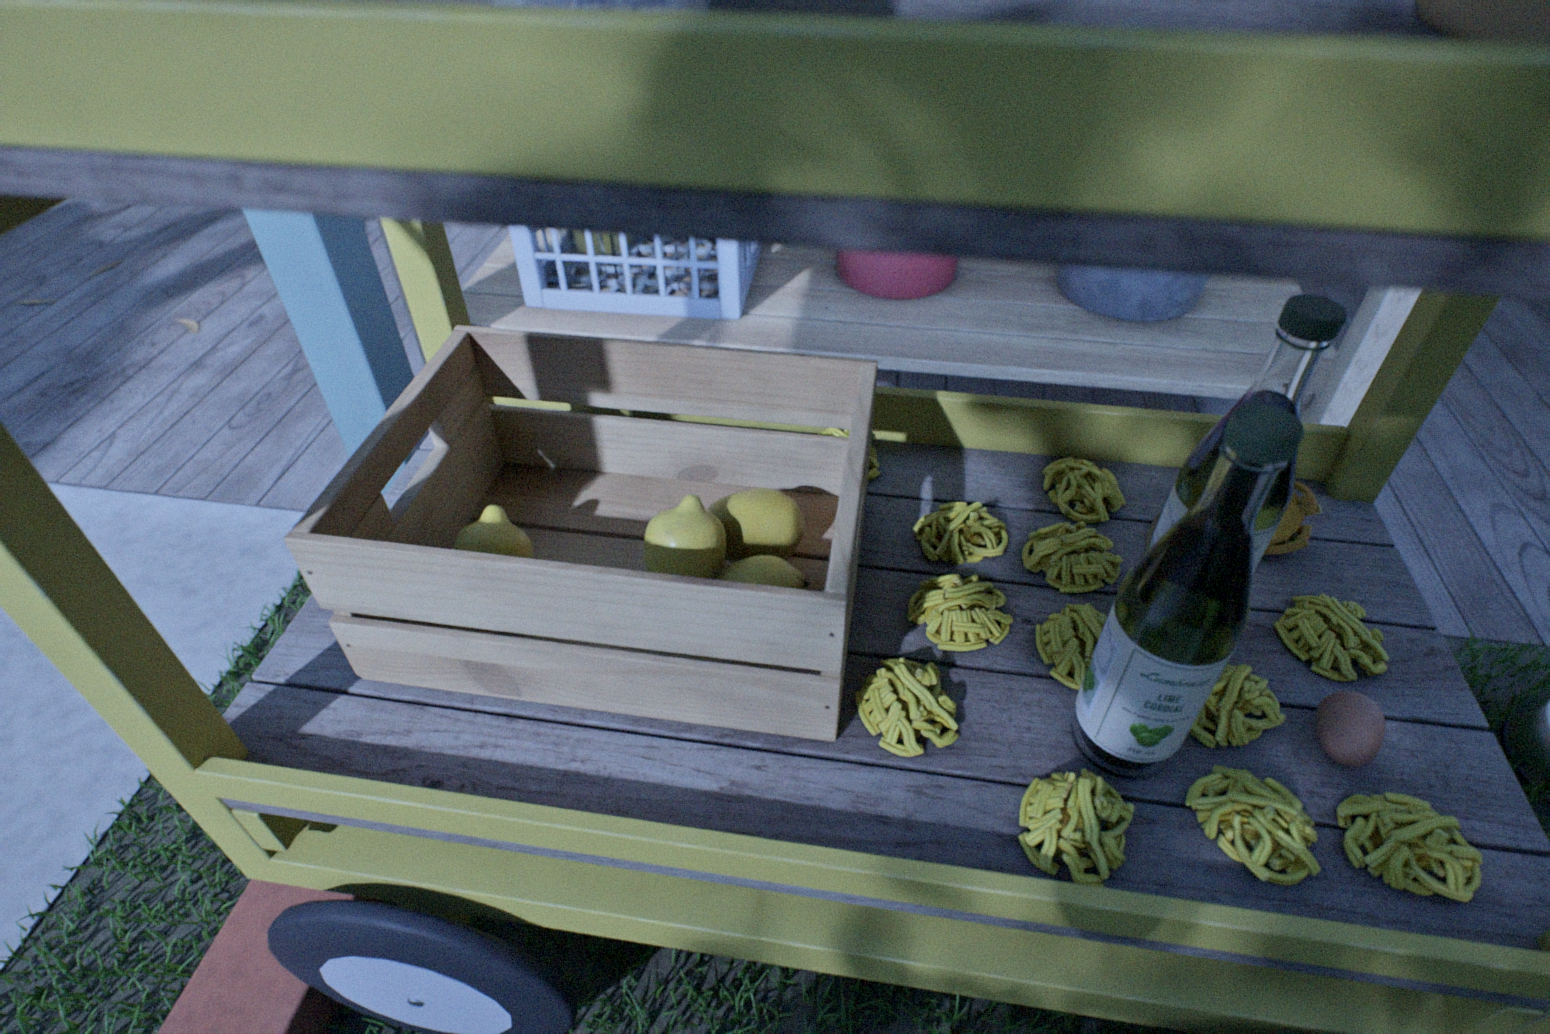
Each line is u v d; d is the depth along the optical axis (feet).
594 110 0.824
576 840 1.888
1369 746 2.007
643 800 2.028
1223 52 0.714
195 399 5.135
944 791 2.043
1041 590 2.507
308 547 1.925
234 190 0.949
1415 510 4.405
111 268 6.343
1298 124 0.741
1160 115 0.752
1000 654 2.338
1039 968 2.050
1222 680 2.147
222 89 0.867
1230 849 1.925
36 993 2.737
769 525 2.396
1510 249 0.788
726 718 2.125
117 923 2.895
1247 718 2.138
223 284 6.162
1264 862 1.857
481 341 2.576
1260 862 1.858
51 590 1.567
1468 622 3.866
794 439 2.643
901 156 0.809
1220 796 1.950
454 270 2.857
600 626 1.954
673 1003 2.743
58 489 4.544
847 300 4.395
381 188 0.920
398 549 1.890
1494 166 0.739
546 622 1.975
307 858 2.250
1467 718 2.187
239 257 6.470
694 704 2.105
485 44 0.799
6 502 1.469
